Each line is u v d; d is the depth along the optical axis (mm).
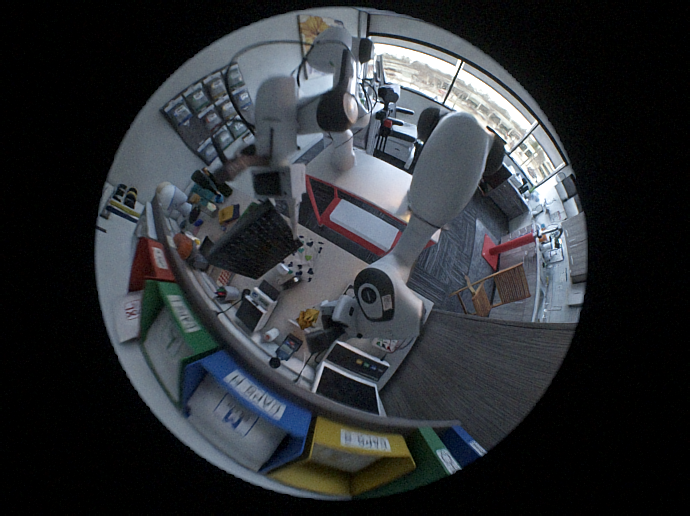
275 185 226
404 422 128
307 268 659
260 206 245
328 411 134
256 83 571
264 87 108
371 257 1592
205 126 531
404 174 772
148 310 95
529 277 772
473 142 97
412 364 508
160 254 171
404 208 707
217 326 166
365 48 118
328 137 1316
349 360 513
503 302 901
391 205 710
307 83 977
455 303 1442
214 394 91
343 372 489
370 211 1734
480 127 84
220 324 176
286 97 136
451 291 1483
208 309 181
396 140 1610
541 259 621
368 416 138
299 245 413
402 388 434
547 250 651
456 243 1642
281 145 192
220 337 159
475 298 1039
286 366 457
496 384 114
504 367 127
